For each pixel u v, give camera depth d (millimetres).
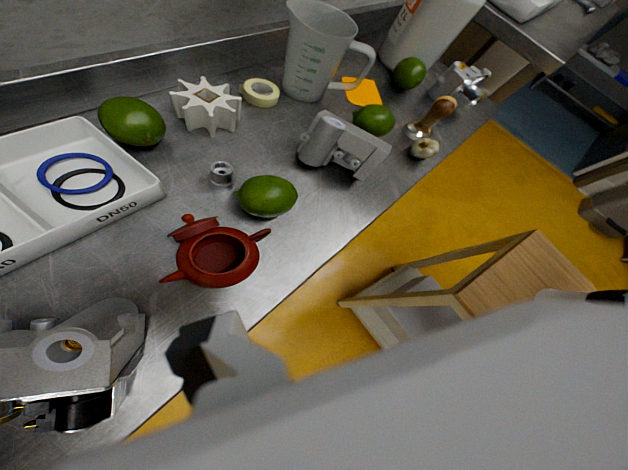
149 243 282
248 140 381
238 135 379
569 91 2613
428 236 1438
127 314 213
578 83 3209
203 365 59
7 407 181
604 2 1080
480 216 1634
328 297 1124
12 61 287
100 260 262
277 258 317
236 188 342
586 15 947
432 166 479
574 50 716
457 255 910
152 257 277
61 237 243
